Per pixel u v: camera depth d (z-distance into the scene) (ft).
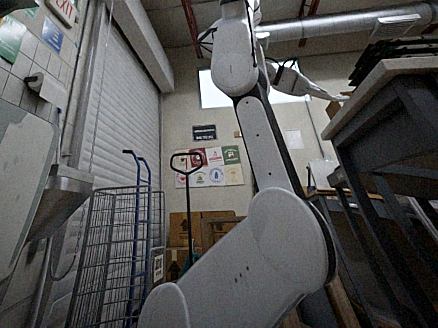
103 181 8.157
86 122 7.433
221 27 3.459
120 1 9.650
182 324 2.286
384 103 2.754
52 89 5.997
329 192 10.920
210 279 2.357
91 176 5.551
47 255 5.253
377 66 2.555
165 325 2.335
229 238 2.396
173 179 14.292
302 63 16.328
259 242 2.295
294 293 2.132
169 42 18.012
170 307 2.352
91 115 8.042
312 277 2.114
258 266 2.248
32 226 4.554
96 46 8.669
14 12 5.770
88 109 7.623
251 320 2.186
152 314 2.398
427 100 2.378
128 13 10.206
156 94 15.909
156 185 13.194
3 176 2.599
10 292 5.353
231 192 13.537
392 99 2.626
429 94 2.400
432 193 6.034
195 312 2.341
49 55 6.691
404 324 6.146
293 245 2.202
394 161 3.144
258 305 2.188
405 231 4.730
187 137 15.261
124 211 9.380
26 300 5.691
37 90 5.767
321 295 10.539
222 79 3.111
